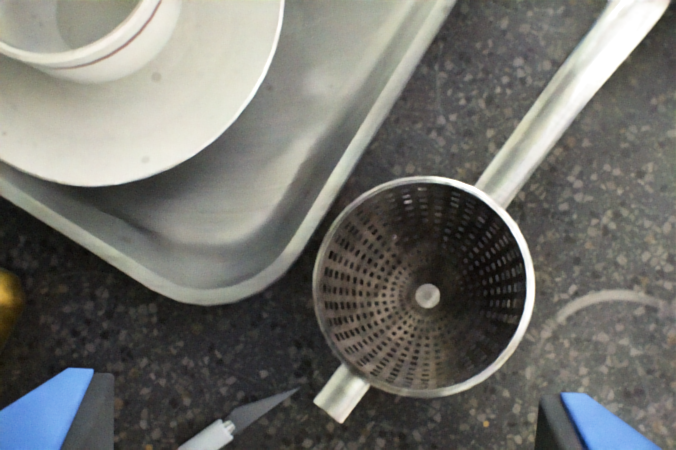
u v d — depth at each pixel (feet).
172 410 1.549
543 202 1.529
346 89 1.579
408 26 1.559
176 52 1.589
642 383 1.479
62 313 1.588
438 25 1.507
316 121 1.580
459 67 1.570
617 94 1.538
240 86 1.533
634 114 1.531
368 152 1.568
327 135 1.567
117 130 1.569
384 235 1.508
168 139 1.542
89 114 1.584
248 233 1.563
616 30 1.463
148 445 1.546
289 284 1.555
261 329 1.550
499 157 1.449
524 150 1.442
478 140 1.552
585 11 1.560
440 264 1.523
